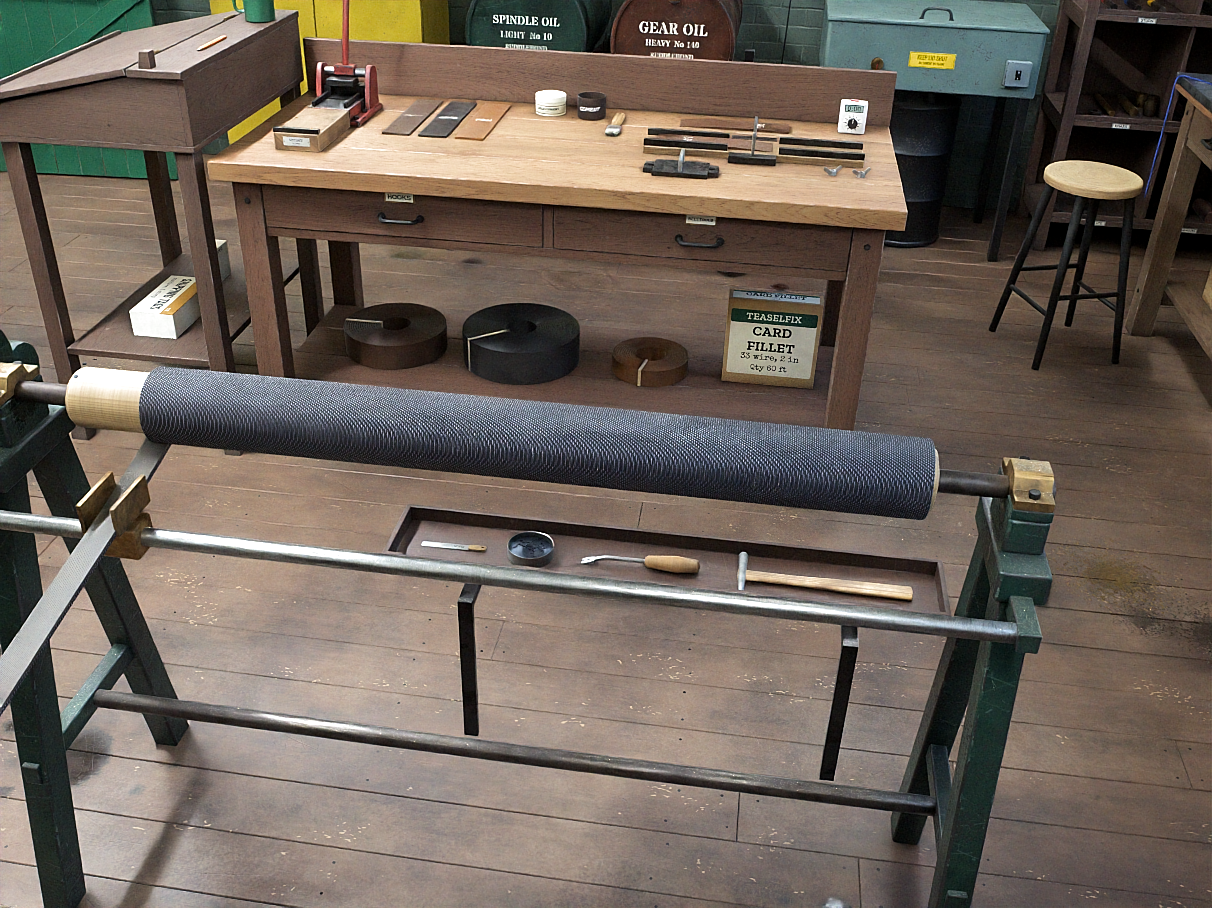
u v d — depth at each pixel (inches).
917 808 73.65
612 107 131.30
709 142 116.60
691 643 104.97
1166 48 180.30
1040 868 84.49
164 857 83.47
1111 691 100.73
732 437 61.21
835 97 127.10
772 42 197.27
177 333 128.44
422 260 179.92
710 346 138.83
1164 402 146.30
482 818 87.35
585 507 123.16
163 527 118.15
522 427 62.23
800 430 61.60
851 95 126.74
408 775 90.79
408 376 130.55
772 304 125.74
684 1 168.12
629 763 75.90
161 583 110.40
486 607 108.64
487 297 168.51
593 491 125.78
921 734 78.88
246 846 84.53
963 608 69.44
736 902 81.48
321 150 115.59
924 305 169.97
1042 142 196.63
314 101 122.74
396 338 132.02
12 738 92.86
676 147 116.99
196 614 106.65
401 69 132.57
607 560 75.50
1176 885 83.36
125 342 127.41
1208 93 139.13
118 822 86.02
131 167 208.29
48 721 73.97
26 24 196.48
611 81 129.81
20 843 84.09
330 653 102.61
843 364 115.13
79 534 63.68
